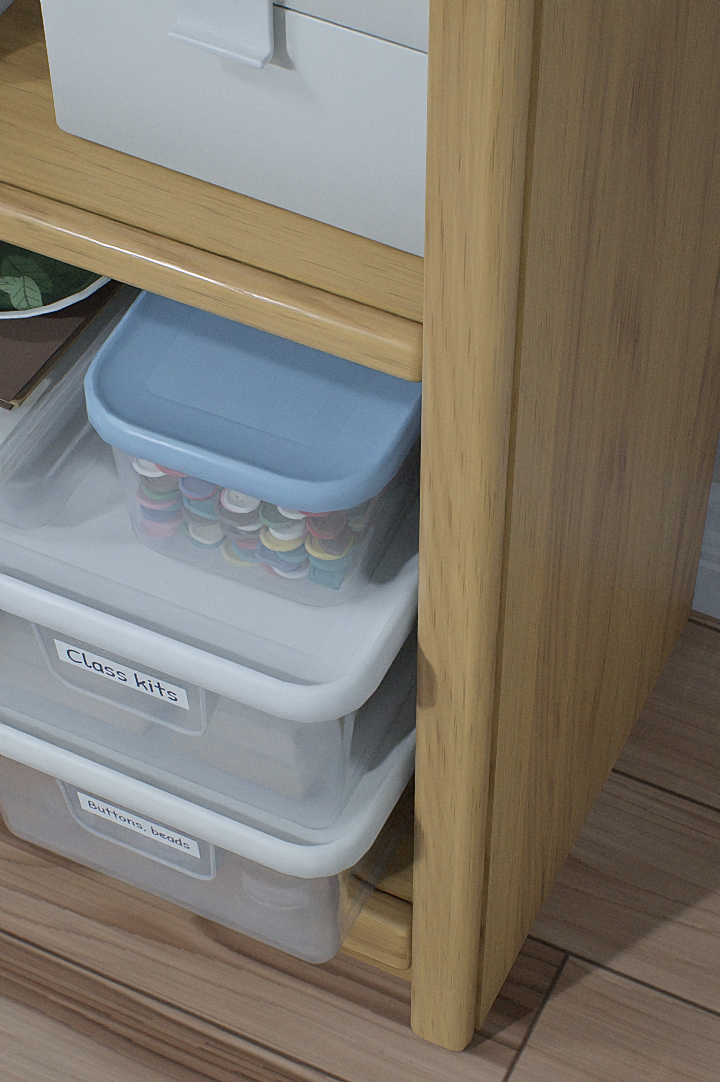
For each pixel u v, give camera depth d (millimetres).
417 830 1071
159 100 888
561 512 991
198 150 897
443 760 1019
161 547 980
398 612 964
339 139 857
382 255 886
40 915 1264
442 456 875
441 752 1015
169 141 901
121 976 1241
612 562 1126
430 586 935
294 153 873
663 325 1051
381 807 1048
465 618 939
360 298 874
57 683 1039
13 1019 1225
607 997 1232
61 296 991
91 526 1002
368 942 1170
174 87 879
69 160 921
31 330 981
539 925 1259
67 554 992
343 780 1018
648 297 1005
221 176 901
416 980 1171
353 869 1080
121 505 1009
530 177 785
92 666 1009
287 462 906
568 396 934
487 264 794
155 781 1061
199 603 975
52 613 973
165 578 984
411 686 1078
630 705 1307
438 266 805
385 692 1024
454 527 902
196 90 875
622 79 847
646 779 1318
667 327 1060
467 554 910
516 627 987
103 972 1243
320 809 1052
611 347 973
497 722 1017
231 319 891
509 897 1173
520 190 777
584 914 1263
